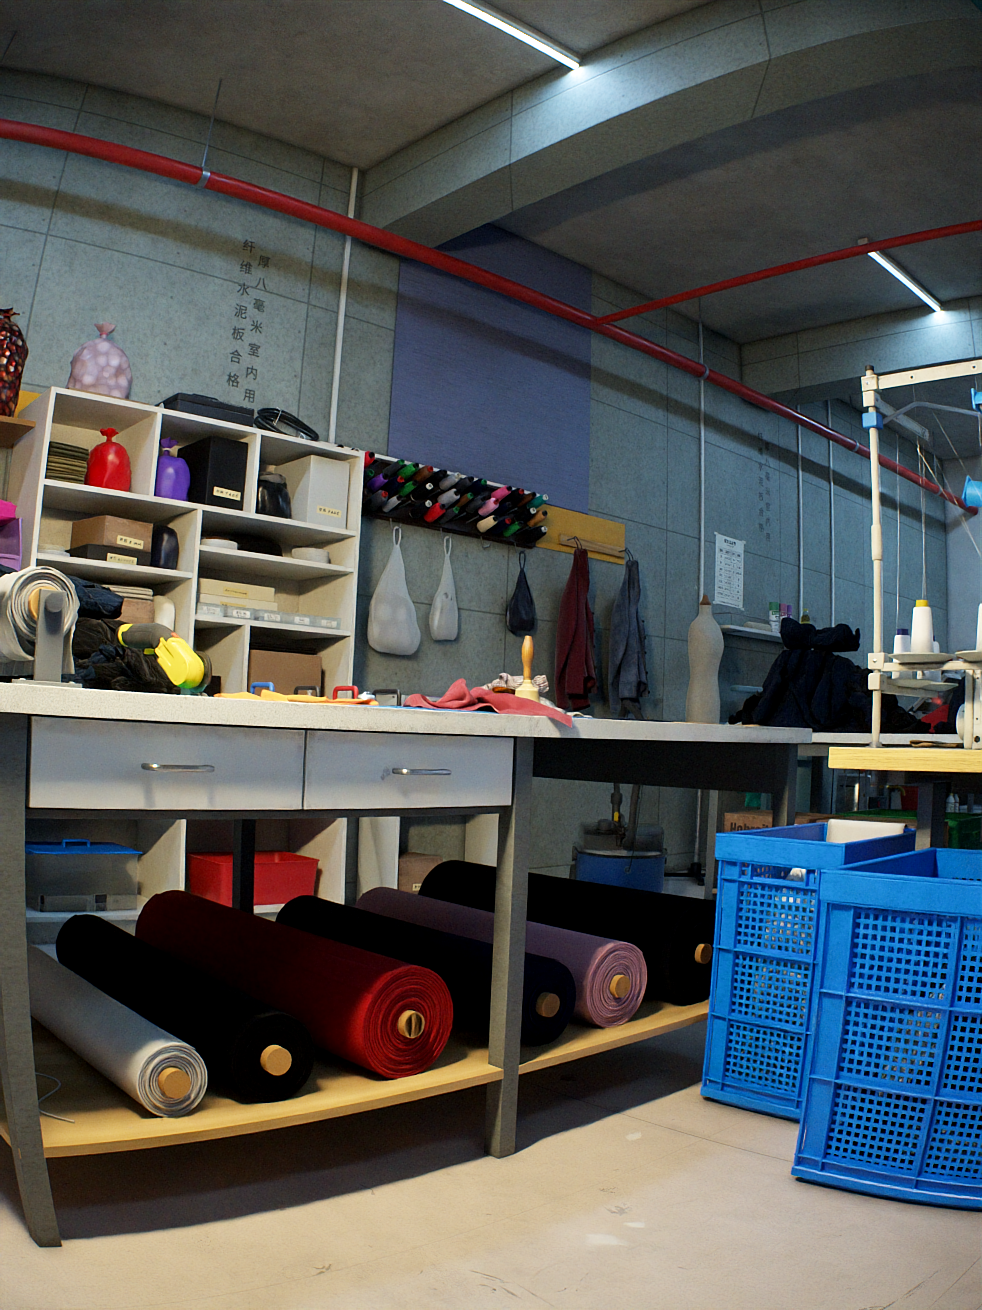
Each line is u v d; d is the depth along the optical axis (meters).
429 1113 1.951
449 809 1.697
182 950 2.047
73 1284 1.051
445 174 4.038
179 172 3.523
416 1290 1.207
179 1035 1.594
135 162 3.402
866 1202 1.436
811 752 3.735
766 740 2.256
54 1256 1.124
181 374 3.907
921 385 6.891
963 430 7.806
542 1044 1.891
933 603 8.435
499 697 1.910
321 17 3.247
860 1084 1.509
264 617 3.740
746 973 2.007
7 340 3.170
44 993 1.653
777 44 2.813
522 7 3.183
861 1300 1.074
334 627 3.943
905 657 1.876
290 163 4.239
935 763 1.803
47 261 3.503
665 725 2.013
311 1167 1.632
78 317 3.603
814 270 5.267
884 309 5.663
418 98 3.862
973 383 6.691
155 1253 1.218
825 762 7.062
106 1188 1.416
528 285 5.199
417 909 2.461
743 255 5.189
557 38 3.380
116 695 1.280
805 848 1.921
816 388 6.138
